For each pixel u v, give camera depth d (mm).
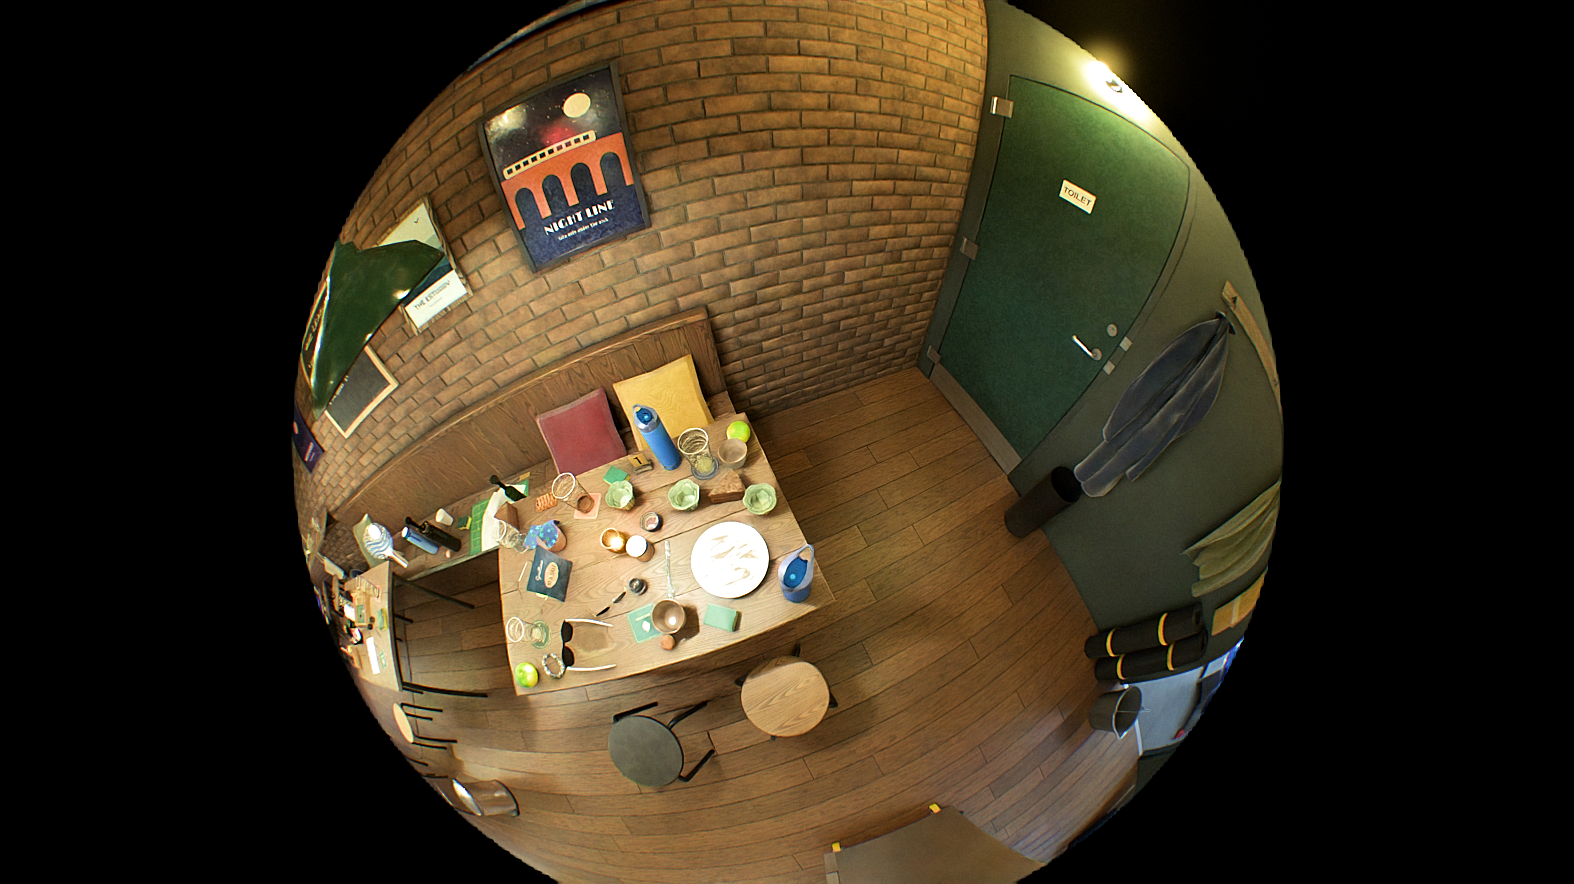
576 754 982
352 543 947
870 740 1093
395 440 911
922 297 1775
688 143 769
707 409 1467
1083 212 753
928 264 1579
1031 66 435
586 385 1288
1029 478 1610
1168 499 766
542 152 565
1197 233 298
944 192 1219
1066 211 824
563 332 1109
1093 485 1058
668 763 748
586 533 927
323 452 492
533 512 965
